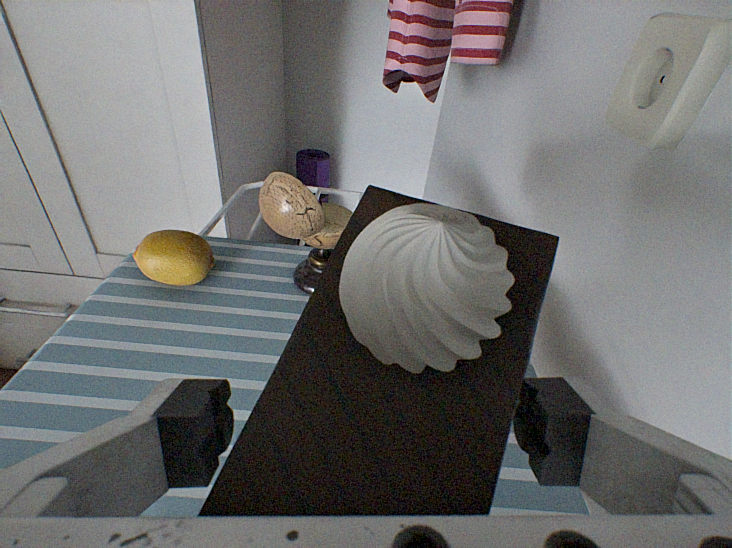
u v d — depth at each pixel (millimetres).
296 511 74
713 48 235
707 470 61
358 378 84
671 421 254
